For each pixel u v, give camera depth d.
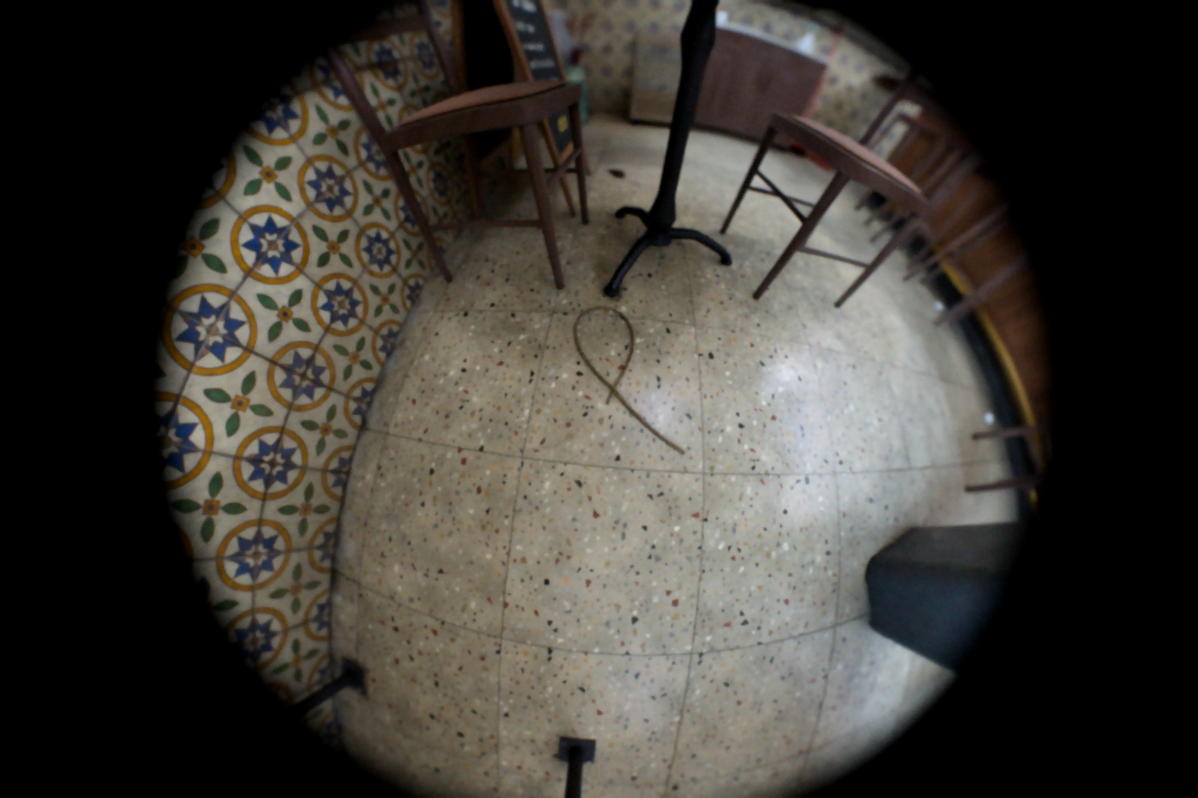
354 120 0.251
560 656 0.339
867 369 0.587
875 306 0.709
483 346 0.582
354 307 0.436
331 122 0.208
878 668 0.262
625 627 0.365
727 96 1.151
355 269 0.413
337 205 0.312
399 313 0.591
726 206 0.888
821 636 0.327
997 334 0.486
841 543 0.407
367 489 0.439
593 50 1.097
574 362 0.567
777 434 0.509
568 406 0.527
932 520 0.399
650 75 1.032
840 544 0.407
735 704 0.284
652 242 0.624
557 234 0.757
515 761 0.224
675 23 0.830
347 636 0.297
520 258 0.708
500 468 0.475
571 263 0.696
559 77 0.531
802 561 0.400
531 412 0.521
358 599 0.339
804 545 0.413
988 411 0.541
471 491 0.455
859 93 0.851
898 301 0.746
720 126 1.400
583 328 0.603
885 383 0.571
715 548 0.421
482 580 0.390
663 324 0.613
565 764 0.229
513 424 0.510
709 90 1.141
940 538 0.279
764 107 1.148
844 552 0.398
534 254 0.715
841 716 0.224
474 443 0.492
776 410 0.531
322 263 0.325
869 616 0.327
